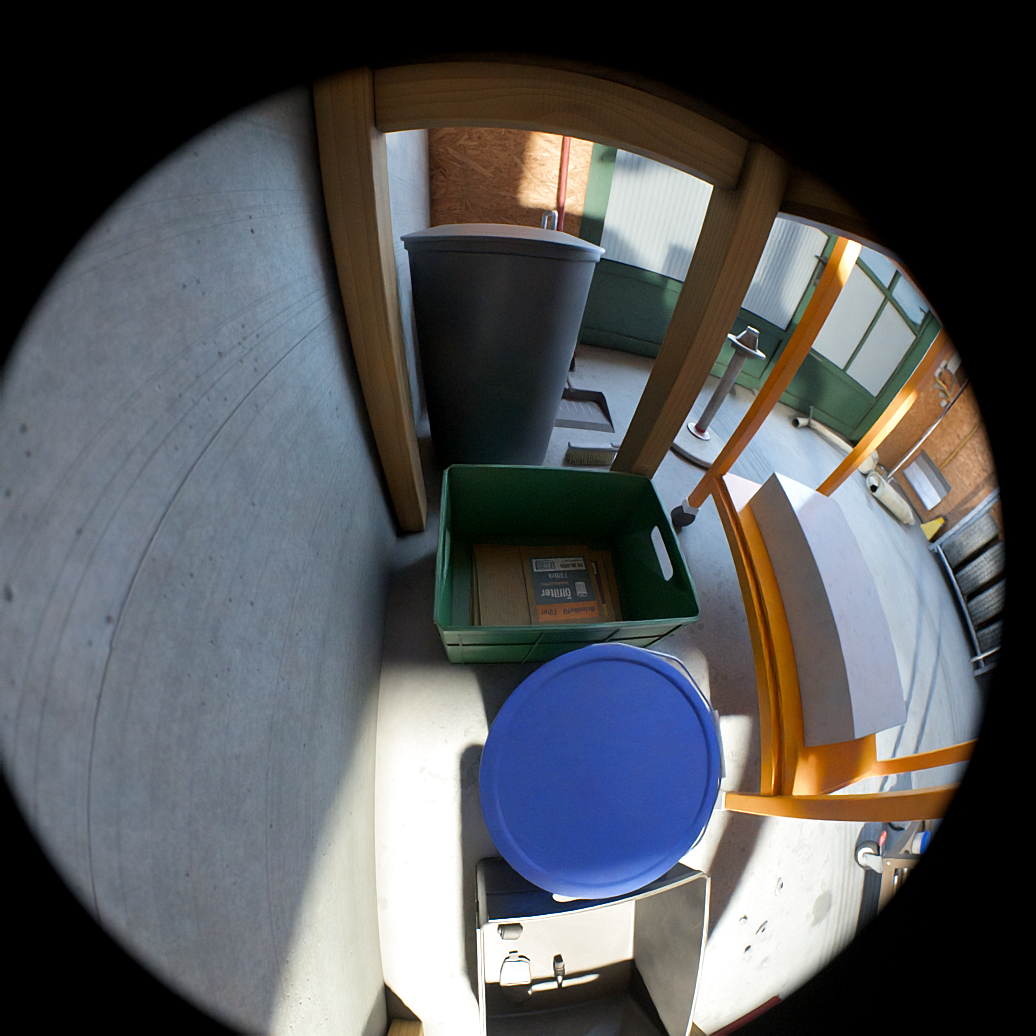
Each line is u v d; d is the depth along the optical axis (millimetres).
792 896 259
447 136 421
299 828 215
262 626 219
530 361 496
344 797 331
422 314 461
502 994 239
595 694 319
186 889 72
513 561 665
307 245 184
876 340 717
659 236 810
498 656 524
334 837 277
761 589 432
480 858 401
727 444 532
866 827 283
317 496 319
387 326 321
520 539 719
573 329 478
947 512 797
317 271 219
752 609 436
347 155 121
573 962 276
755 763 459
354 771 381
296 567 279
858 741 271
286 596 259
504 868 355
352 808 349
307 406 272
